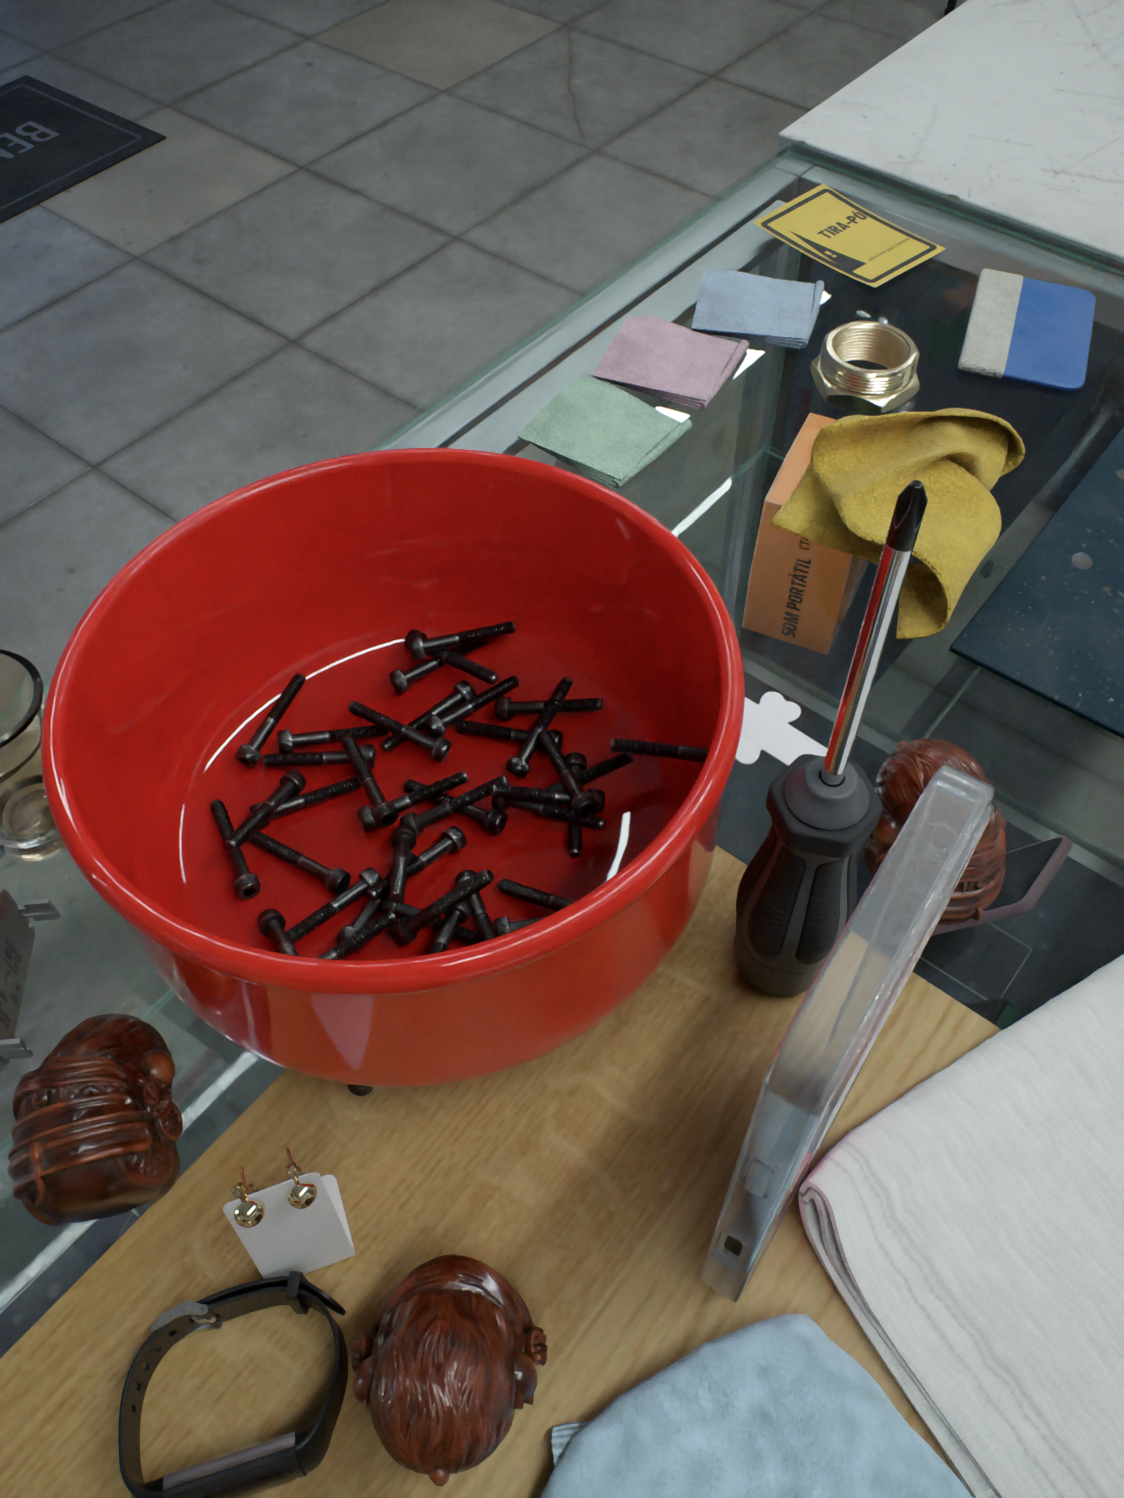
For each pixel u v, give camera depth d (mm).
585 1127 369
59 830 319
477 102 2780
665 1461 301
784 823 322
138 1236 351
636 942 333
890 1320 329
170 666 409
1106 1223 344
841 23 3022
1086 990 386
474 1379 278
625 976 344
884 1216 342
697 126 2705
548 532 421
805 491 544
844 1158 345
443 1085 378
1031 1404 317
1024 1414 315
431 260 2381
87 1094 332
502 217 2477
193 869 409
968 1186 351
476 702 448
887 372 566
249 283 2336
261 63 2907
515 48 2948
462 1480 313
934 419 528
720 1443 300
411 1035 317
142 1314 338
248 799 431
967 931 914
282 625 445
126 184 2566
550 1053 384
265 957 292
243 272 2360
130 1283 343
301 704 454
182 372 2166
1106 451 559
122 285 2335
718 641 354
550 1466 315
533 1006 322
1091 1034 377
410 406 2102
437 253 2396
